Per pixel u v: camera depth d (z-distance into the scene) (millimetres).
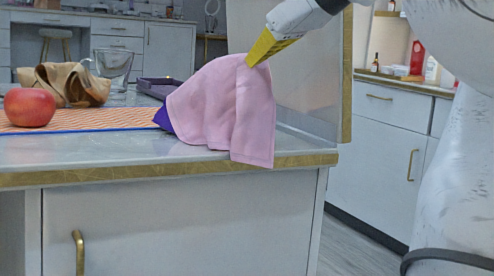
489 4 166
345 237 2419
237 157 694
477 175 268
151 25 5986
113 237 672
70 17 5553
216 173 701
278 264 813
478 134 294
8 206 836
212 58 7012
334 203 2572
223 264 764
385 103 2243
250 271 790
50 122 788
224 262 764
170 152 686
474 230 250
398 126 2181
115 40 5830
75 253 653
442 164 294
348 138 801
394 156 2206
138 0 6350
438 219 267
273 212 786
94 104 972
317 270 2066
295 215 808
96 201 651
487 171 268
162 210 697
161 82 1219
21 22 5357
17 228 705
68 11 5505
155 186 684
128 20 5850
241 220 761
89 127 777
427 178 295
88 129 763
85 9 6083
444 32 183
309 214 821
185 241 725
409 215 2141
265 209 778
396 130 2191
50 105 741
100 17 5698
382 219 2280
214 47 6990
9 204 816
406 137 2143
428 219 274
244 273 786
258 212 773
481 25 170
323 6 628
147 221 690
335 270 2079
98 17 5689
